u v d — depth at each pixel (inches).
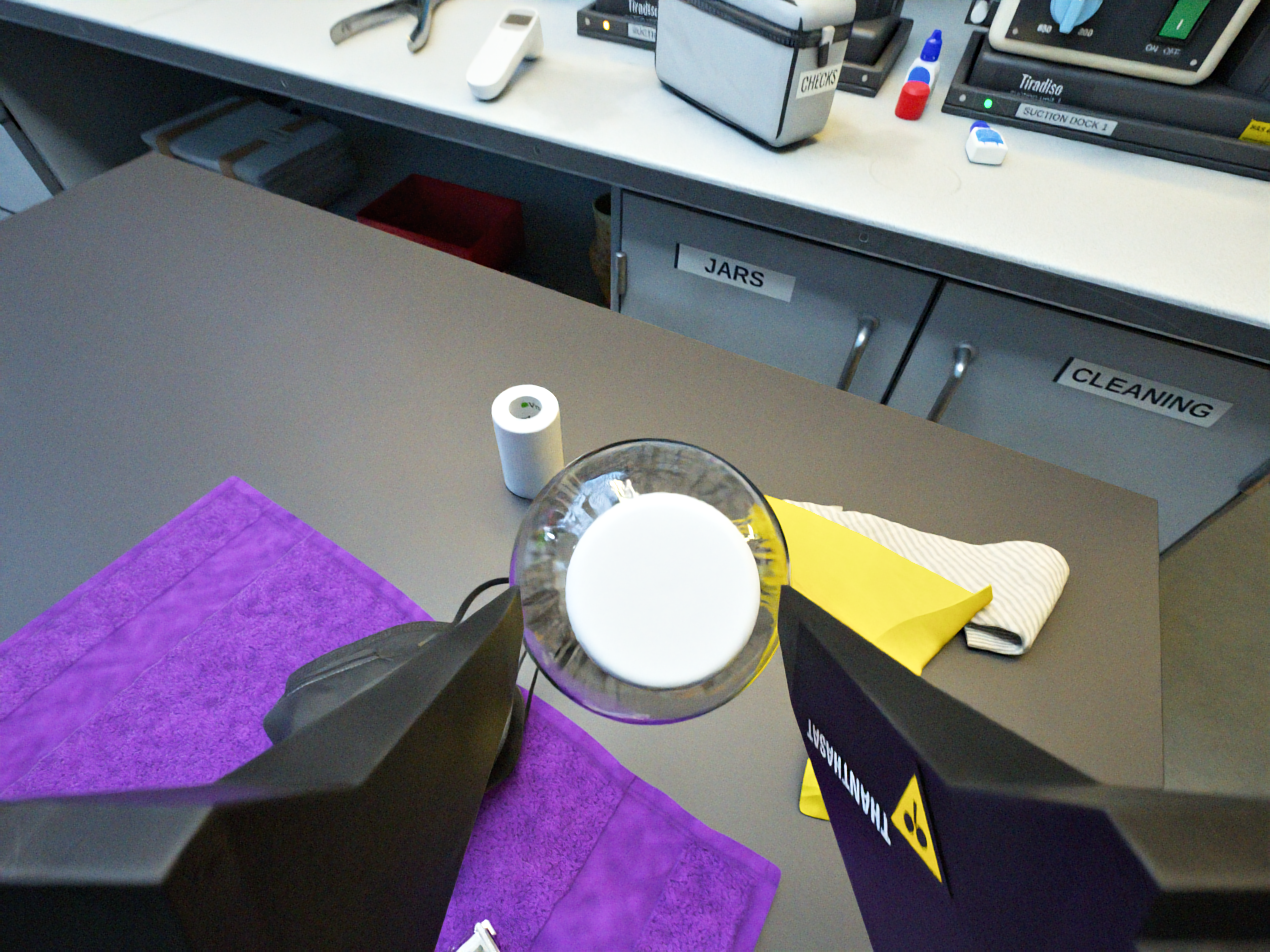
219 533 17.07
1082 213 21.23
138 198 27.68
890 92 27.08
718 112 24.16
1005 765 2.75
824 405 21.11
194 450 19.03
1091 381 22.67
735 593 3.66
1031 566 16.51
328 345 22.14
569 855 12.68
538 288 24.59
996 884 2.37
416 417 20.16
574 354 22.28
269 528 17.22
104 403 20.09
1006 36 23.83
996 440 26.12
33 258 24.72
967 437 20.41
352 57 27.52
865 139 24.17
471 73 24.67
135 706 14.20
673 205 24.93
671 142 23.48
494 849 12.66
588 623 3.63
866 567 16.88
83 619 15.43
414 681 3.50
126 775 13.32
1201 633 50.64
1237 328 18.32
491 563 16.96
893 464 19.60
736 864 12.69
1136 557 17.76
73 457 18.71
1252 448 21.89
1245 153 22.81
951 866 2.65
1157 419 22.61
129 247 25.38
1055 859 2.06
